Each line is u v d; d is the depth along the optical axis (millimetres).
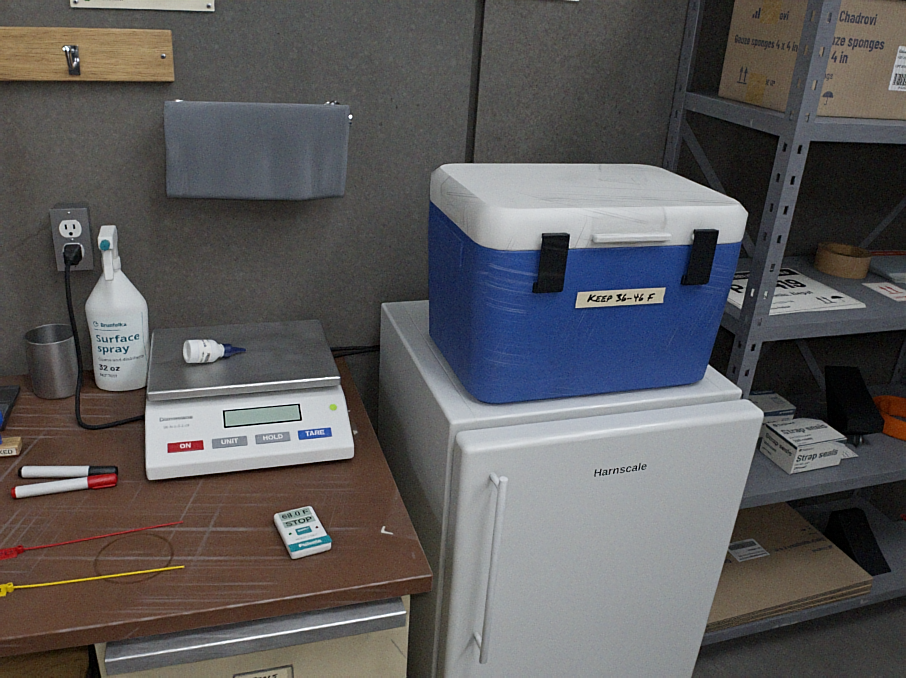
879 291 1584
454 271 1144
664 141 1561
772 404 1760
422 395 1232
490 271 1042
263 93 1295
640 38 1454
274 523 1033
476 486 1073
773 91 1320
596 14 1410
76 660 1134
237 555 970
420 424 1257
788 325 1382
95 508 1034
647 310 1136
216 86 1267
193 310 1413
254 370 1213
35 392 1289
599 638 1292
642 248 1087
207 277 1396
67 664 1126
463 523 1096
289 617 935
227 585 920
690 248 1110
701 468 1195
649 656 1355
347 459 1185
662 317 1151
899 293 1582
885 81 1309
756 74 1357
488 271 1044
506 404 1149
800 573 1842
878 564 1929
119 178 1280
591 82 1462
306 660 986
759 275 1320
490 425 1117
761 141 1631
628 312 1127
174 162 1211
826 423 1837
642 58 1472
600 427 1113
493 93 1414
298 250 1426
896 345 2024
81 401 1287
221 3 1218
